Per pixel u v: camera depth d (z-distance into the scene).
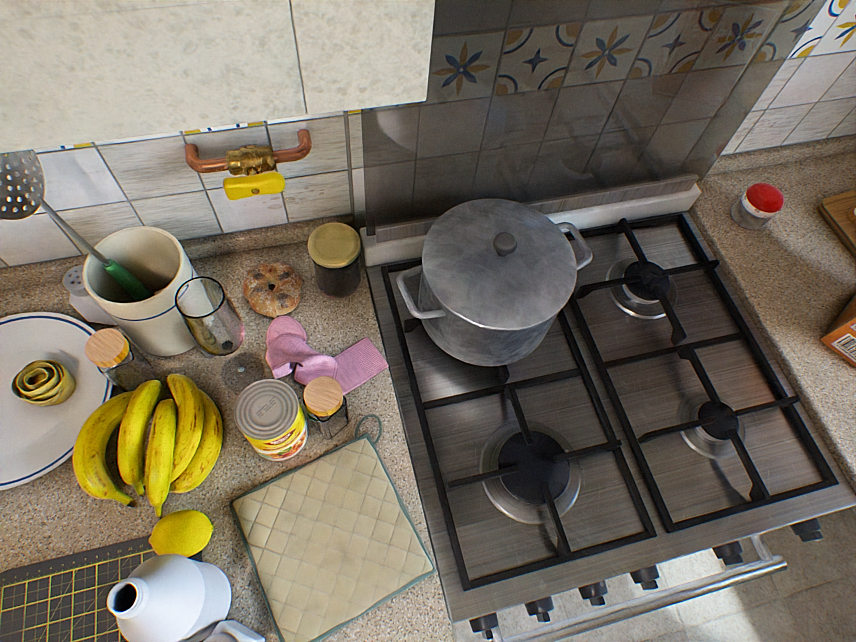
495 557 0.714
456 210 0.760
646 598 0.831
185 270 0.706
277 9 0.243
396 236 0.868
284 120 0.699
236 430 0.755
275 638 0.644
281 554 0.675
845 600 1.543
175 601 0.520
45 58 0.236
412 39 0.272
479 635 1.444
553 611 1.482
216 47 0.251
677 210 0.999
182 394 0.718
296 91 0.282
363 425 0.770
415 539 0.695
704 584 0.843
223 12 0.238
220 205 0.803
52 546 0.674
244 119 0.289
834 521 1.644
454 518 0.733
